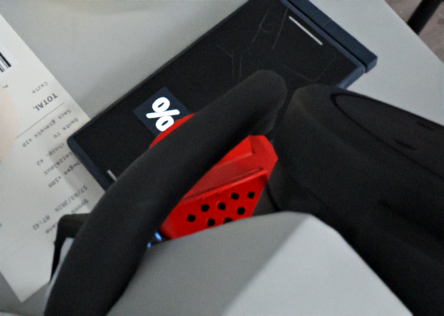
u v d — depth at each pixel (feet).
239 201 0.789
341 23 1.381
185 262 0.219
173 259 0.231
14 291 1.175
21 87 1.385
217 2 1.441
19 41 1.443
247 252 0.196
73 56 1.411
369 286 0.190
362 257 0.211
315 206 0.268
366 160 0.249
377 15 1.381
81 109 1.344
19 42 1.442
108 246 0.238
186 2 1.449
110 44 1.416
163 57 1.386
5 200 1.263
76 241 0.244
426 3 3.088
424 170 0.248
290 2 1.390
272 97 0.367
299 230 0.196
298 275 0.185
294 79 1.292
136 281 0.236
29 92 1.377
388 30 1.361
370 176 0.247
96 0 1.478
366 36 1.359
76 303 0.222
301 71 1.299
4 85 1.392
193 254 0.221
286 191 0.288
